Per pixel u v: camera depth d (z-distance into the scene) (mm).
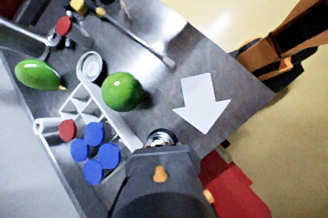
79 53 363
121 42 324
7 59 404
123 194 89
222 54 254
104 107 278
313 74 899
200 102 260
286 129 929
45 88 330
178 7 1233
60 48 389
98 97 289
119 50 324
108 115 267
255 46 451
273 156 942
